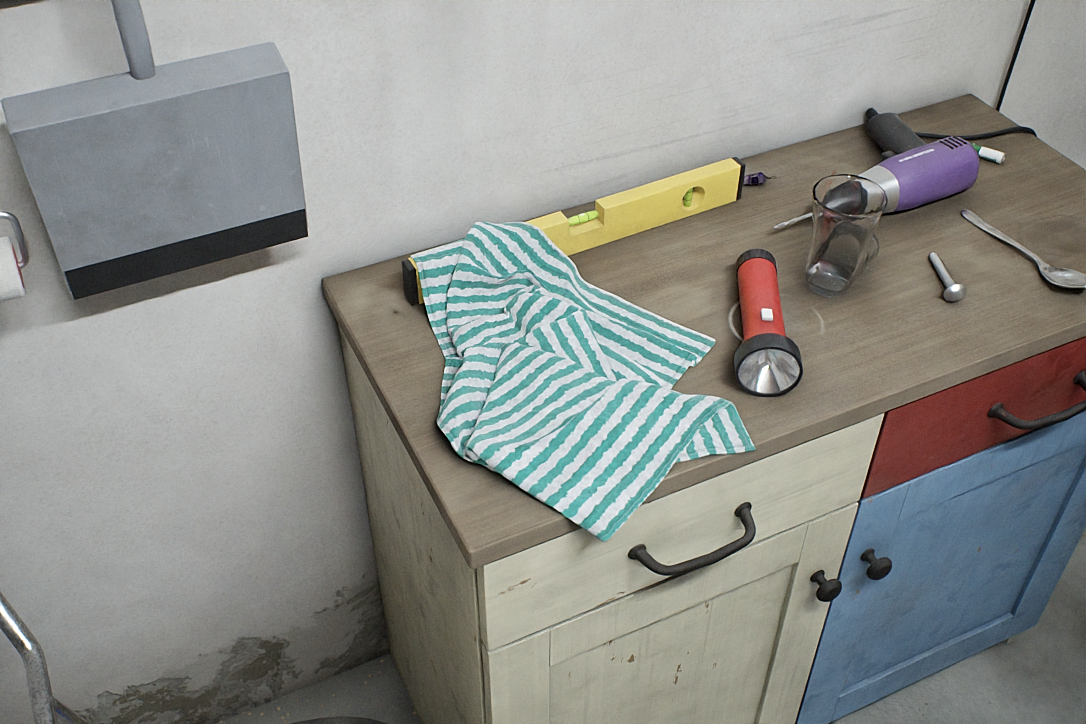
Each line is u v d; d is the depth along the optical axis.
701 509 1.178
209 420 1.404
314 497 1.572
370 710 1.813
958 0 1.511
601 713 1.385
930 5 1.495
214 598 1.613
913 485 1.348
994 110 1.594
